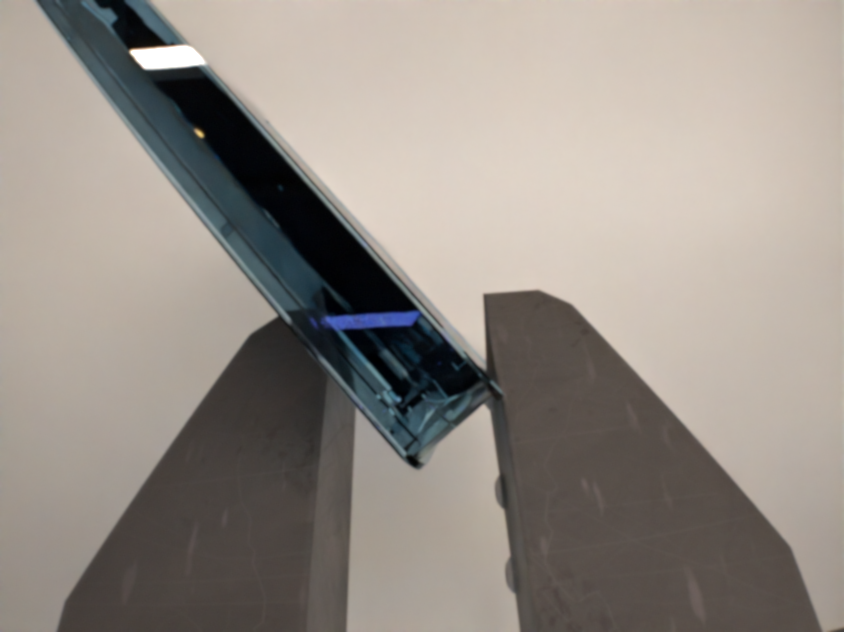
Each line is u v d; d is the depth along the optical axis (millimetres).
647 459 85
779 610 65
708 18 347
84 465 293
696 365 303
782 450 293
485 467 293
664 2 349
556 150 327
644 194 322
